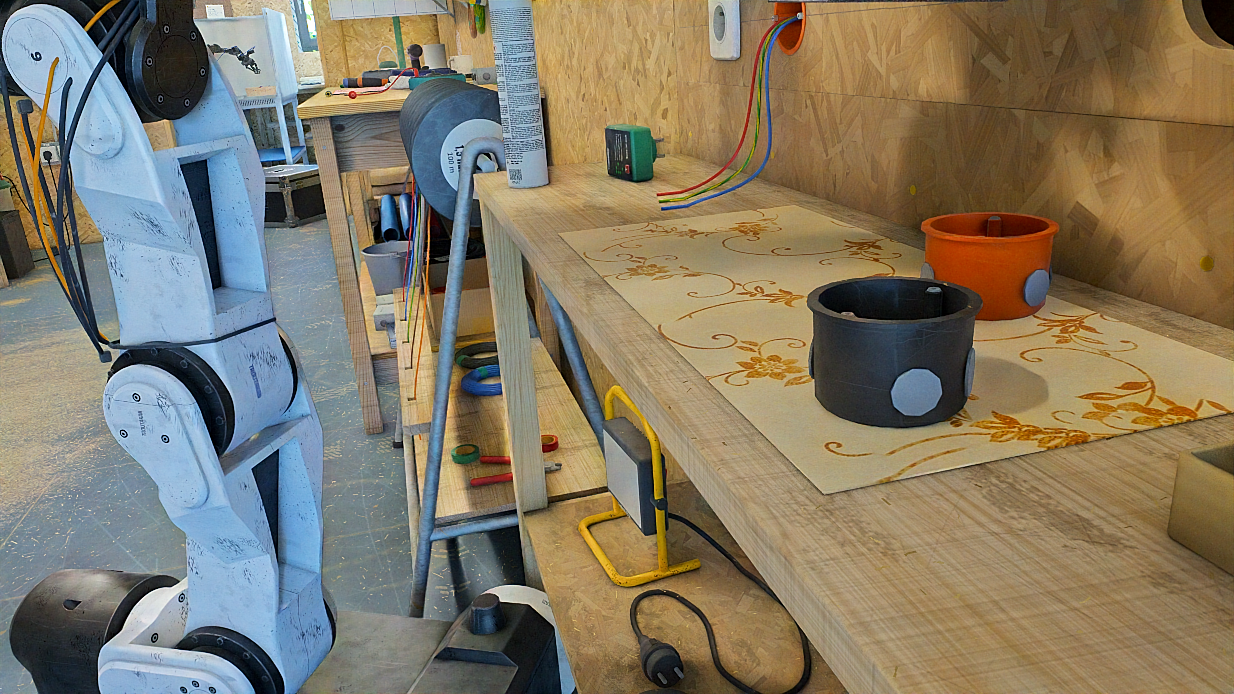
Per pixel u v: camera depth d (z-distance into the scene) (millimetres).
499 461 1609
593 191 1000
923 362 353
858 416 368
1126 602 252
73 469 2299
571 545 1233
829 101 826
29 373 3075
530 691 1163
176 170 834
